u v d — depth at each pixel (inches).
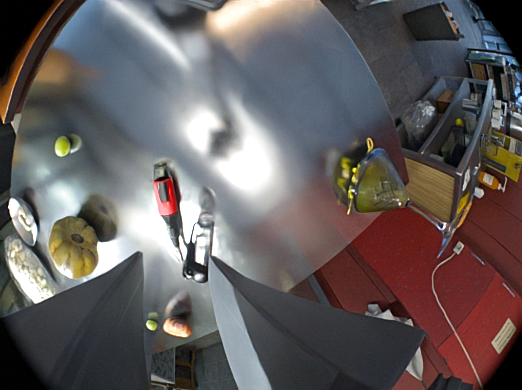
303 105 7.46
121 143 6.25
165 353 32.76
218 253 10.06
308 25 5.54
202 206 8.58
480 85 37.14
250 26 5.26
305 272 12.61
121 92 5.22
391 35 29.50
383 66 34.82
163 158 7.14
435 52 32.00
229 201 8.79
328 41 6.06
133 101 5.62
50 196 5.60
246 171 8.32
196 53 5.43
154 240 8.78
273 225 9.99
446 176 23.67
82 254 5.54
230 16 4.83
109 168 6.52
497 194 19.19
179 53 5.23
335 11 25.71
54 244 4.20
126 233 8.18
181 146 7.13
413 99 41.19
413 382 13.41
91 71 4.04
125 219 7.83
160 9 3.72
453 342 11.86
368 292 40.26
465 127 31.21
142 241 8.63
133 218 7.94
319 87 7.17
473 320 10.87
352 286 45.11
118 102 5.38
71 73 3.46
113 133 5.92
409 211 41.29
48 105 3.48
